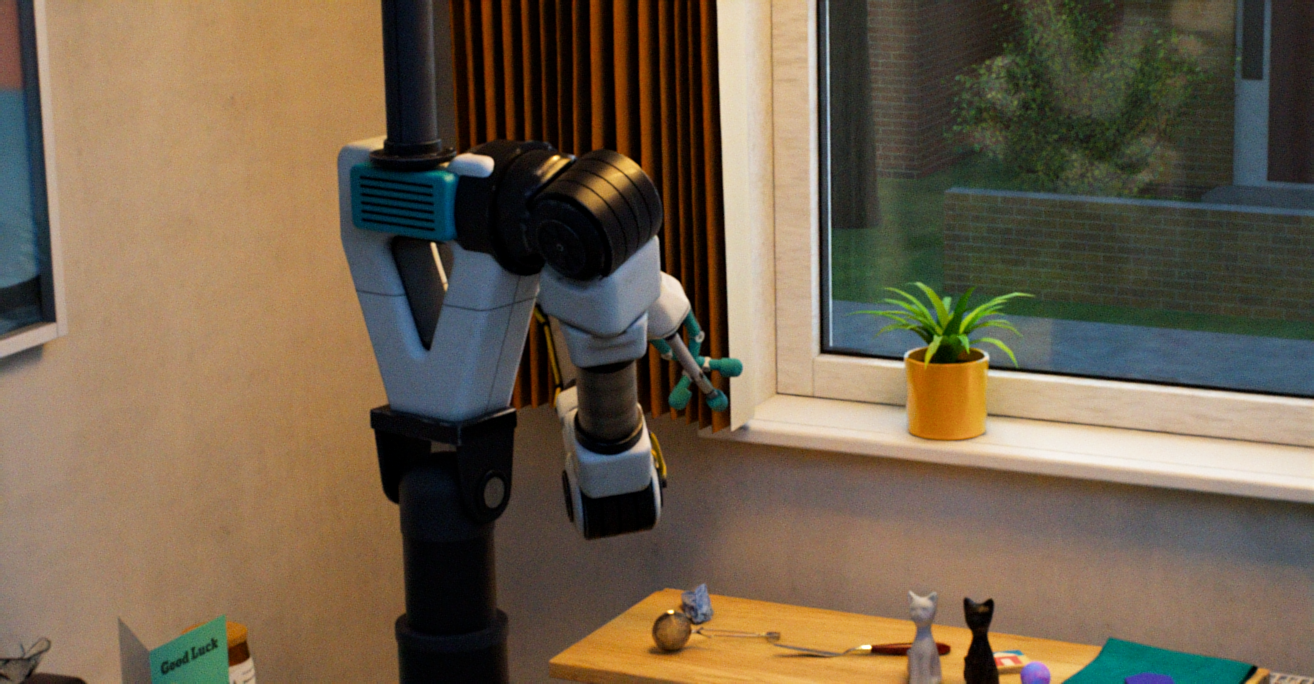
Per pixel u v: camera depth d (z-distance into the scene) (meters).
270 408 3.831
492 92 3.948
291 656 3.923
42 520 3.432
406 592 3.194
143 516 3.606
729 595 4.088
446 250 4.176
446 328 3.092
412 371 3.136
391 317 3.140
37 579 3.433
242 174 3.733
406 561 3.181
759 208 4.040
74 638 3.504
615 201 2.958
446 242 3.071
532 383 4.011
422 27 3.032
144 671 3.316
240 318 3.755
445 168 3.058
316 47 3.858
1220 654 3.781
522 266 3.060
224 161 3.696
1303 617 3.720
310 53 3.847
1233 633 3.767
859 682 3.605
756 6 3.979
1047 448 3.832
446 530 3.143
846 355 4.105
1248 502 3.721
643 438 3.193
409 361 3.136
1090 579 3.840
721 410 3.706
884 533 3.960
